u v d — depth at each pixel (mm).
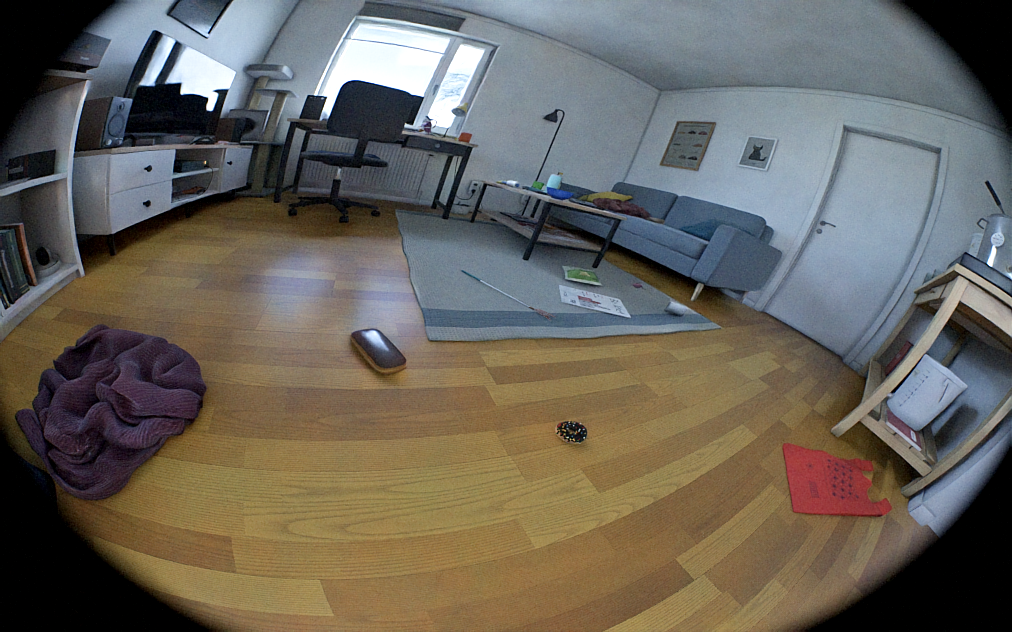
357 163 1407
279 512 214
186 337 438
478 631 102
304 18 1218
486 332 810
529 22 1751
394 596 141
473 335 780
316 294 778
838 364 1235
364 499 286
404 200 2689
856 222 1315
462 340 751
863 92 849
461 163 2027
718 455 486
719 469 442
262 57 1320
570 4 1309
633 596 163
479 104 2353
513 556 240
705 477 420
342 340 624
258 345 513
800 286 1733
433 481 351
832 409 716
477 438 460
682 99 2505
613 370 772
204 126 1002
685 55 1678
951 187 537
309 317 666
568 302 1159
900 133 757
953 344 578
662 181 2878
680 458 474
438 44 1815
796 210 1695
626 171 3304
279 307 663
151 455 175
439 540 250
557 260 1794
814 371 1050
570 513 330
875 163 1072
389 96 1247
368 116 1260
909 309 894
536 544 265
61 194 230
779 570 145
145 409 209
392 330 718
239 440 297
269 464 283
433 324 783
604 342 923
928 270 804
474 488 354
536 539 275
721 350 1063
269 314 623
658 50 1753
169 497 142
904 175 885
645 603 146
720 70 1707
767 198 1905
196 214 1137
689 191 2592
